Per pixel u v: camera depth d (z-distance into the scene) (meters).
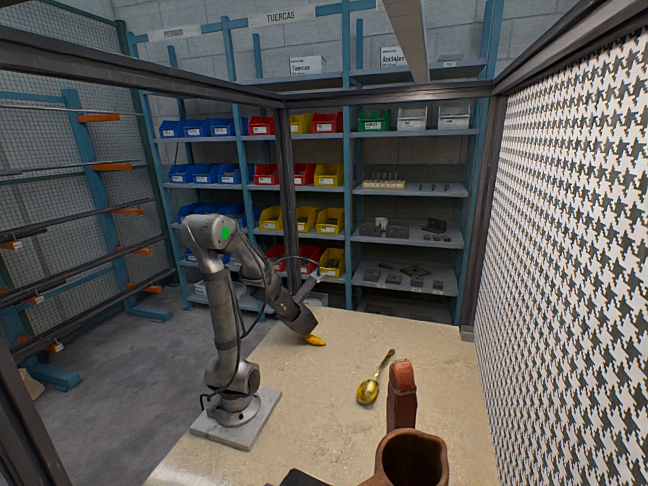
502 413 0.593
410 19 0.345
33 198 1.981
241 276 0.747
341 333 1.024
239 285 2.552
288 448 0.651
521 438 0.481
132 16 2.346
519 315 0.538
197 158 2.595
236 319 0.576
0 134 1.807
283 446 0.656
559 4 1.619
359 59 1.906
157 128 2.614
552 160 0.446
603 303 0.293
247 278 0.748
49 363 2.020
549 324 0.411
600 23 0.260
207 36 2.227
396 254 2.353
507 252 0.650
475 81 0.767
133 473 1.341
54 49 0.371
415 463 0.515
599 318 0.298
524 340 0.503
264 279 0.617
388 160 2.140
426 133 1.623
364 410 0.736
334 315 1.128
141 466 1.369
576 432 0.323
